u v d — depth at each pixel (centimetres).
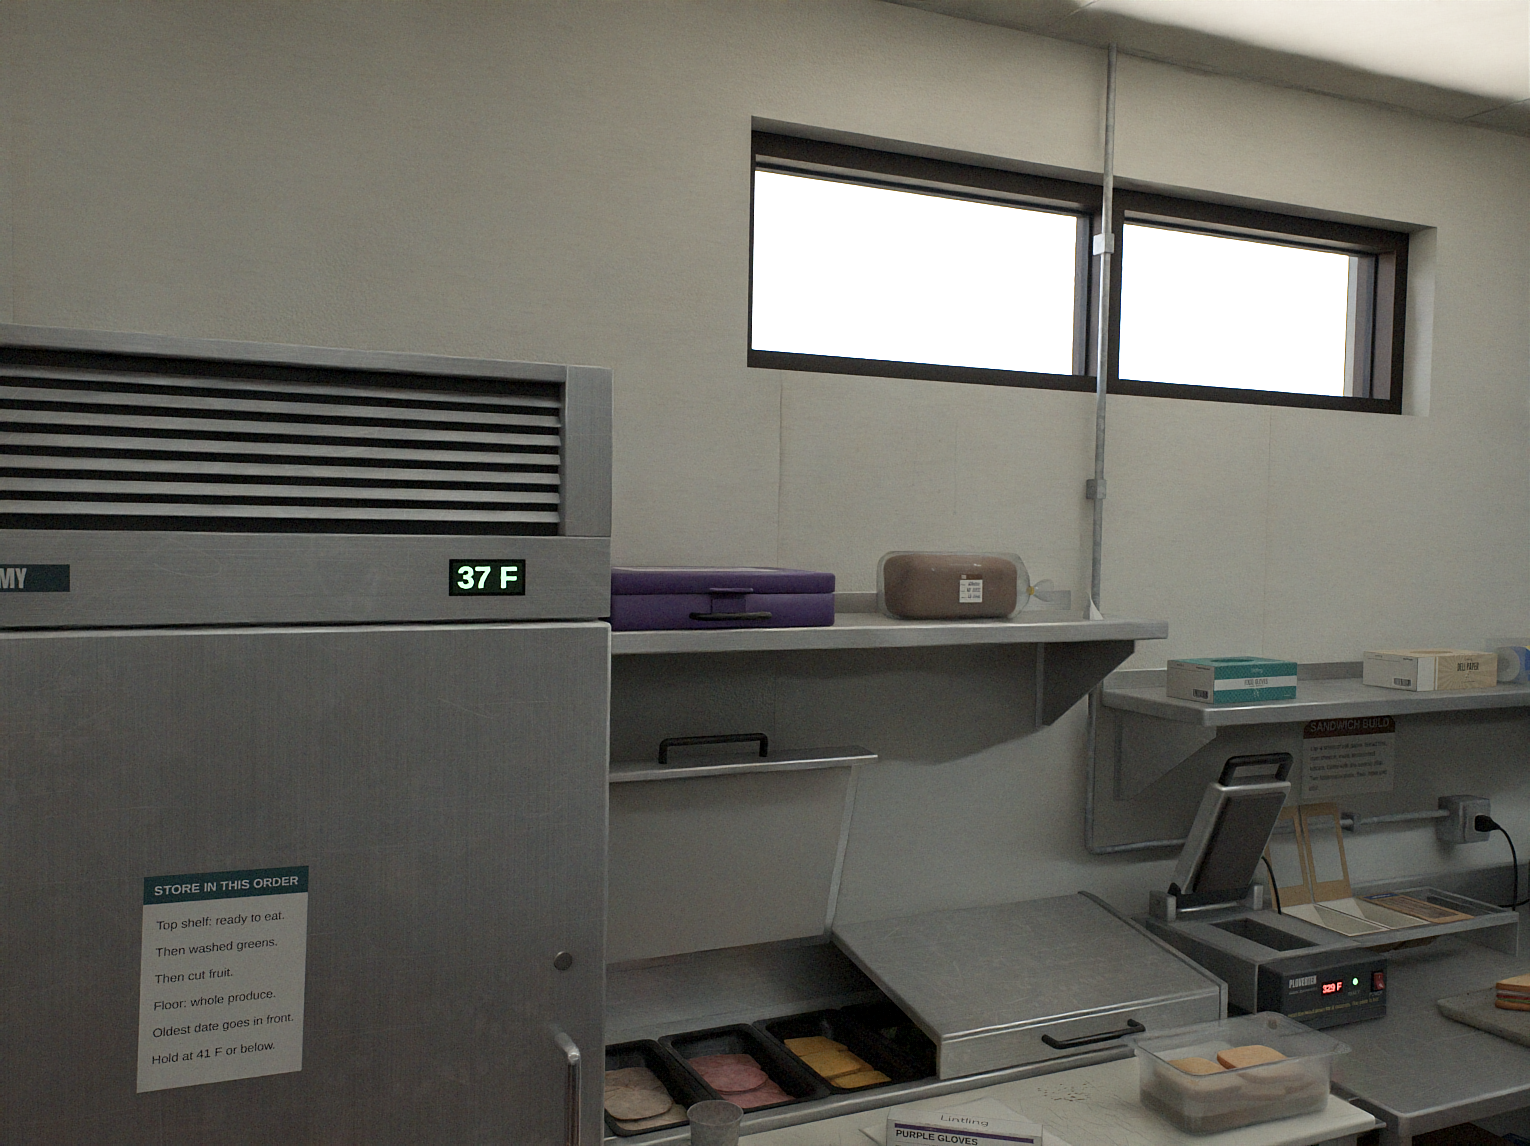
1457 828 321.5
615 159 228.2
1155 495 283.8
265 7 203.1
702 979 236.4
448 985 141.9
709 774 214.1
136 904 128.4
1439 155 316.6
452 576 141.3
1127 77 275.3
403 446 141.2
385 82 211.2
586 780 147.6
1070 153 269.9
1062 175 275.9
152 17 196.5
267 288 204.9
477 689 141.8
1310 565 304.7
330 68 207.5
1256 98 290.9
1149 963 242.8
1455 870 325.6
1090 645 258.8
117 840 127.4
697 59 233.9
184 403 131.1
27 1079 125.1
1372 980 249.6
